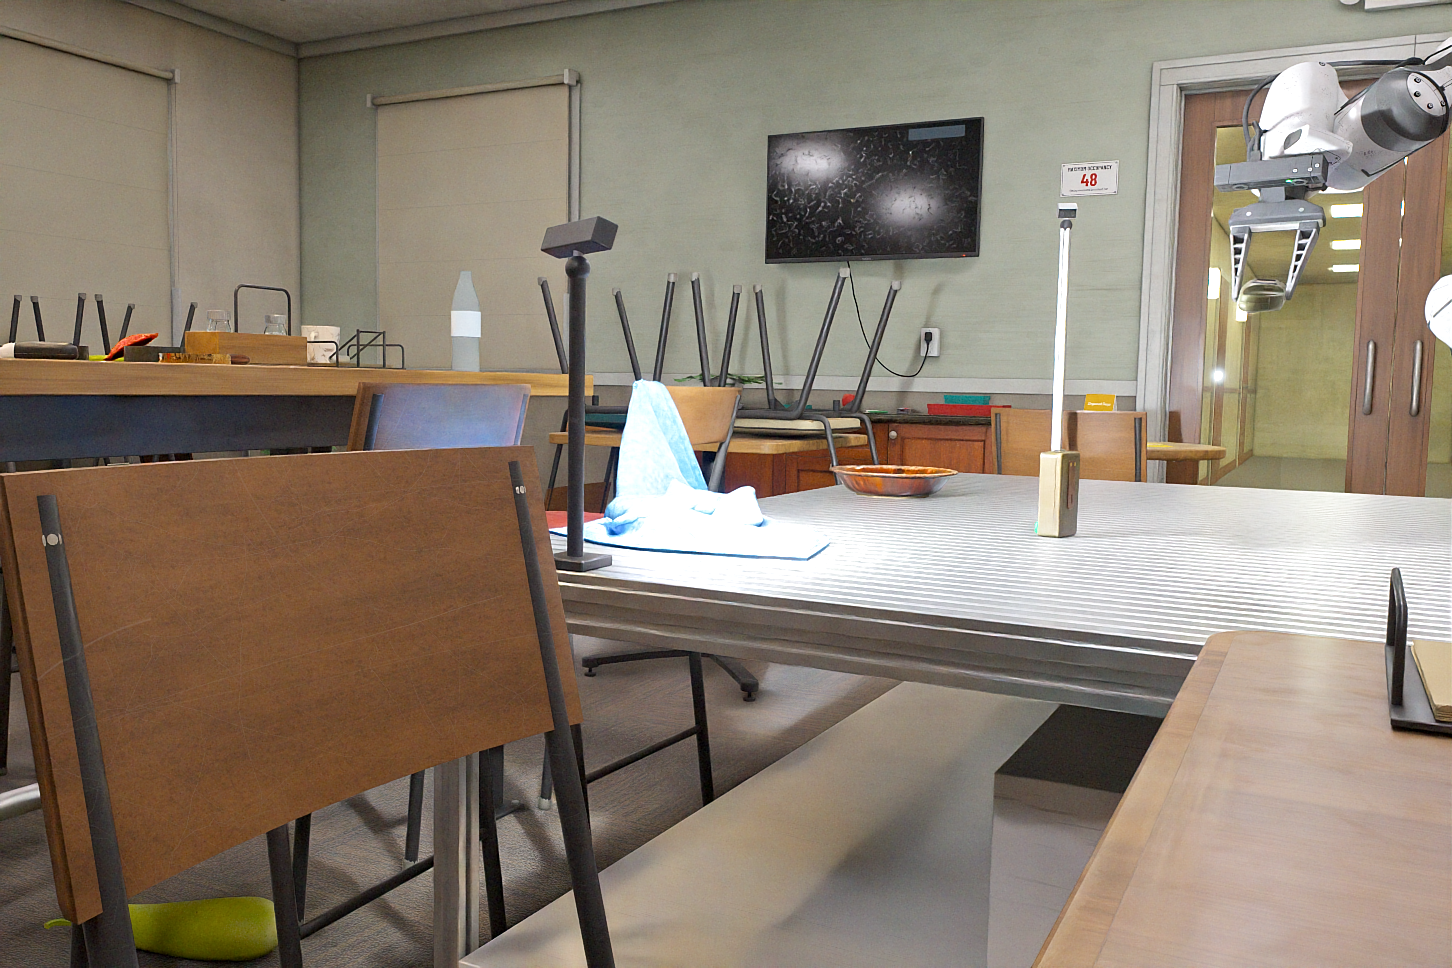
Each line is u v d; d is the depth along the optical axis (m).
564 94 5.816
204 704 0.595
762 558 1.387
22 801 1.880
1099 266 4.747
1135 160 4.659
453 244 6.196
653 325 5.717
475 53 6.101
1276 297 1.425
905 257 5.028
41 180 5.363
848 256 5.146
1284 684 0.640
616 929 1.469
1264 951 0.333
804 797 1.953
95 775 0.527
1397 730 0.556
